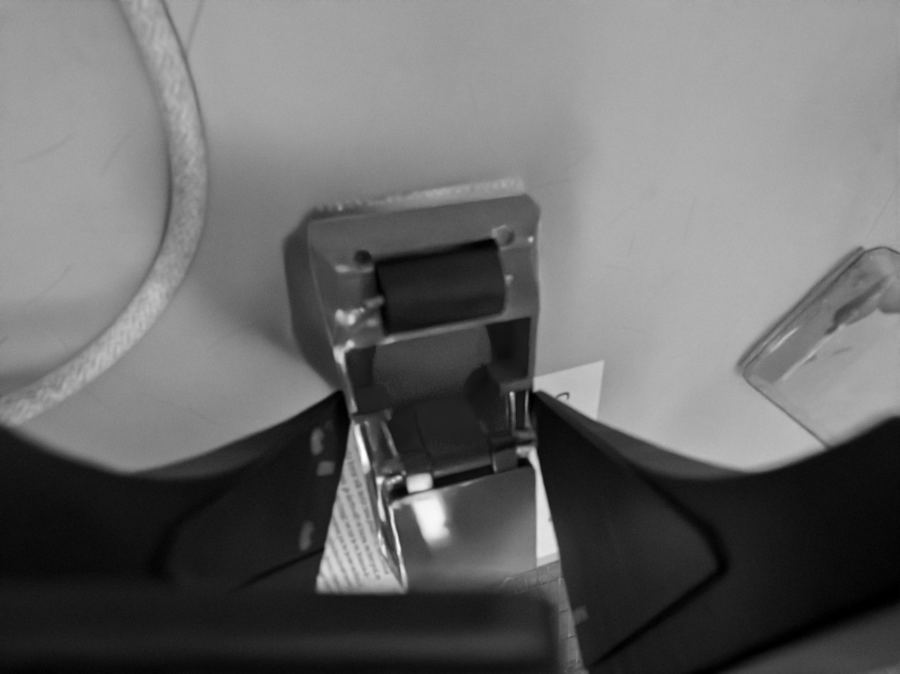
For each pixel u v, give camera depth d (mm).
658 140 130
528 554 153
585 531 100
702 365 191
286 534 94
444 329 125
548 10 106
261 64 98
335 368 146
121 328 113
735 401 211
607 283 154
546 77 114
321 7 95
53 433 134
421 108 111
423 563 143
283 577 93
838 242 171
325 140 109
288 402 149
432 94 109
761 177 146
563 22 108
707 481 57
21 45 87
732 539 53
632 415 198
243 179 109
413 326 111
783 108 135
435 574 146
